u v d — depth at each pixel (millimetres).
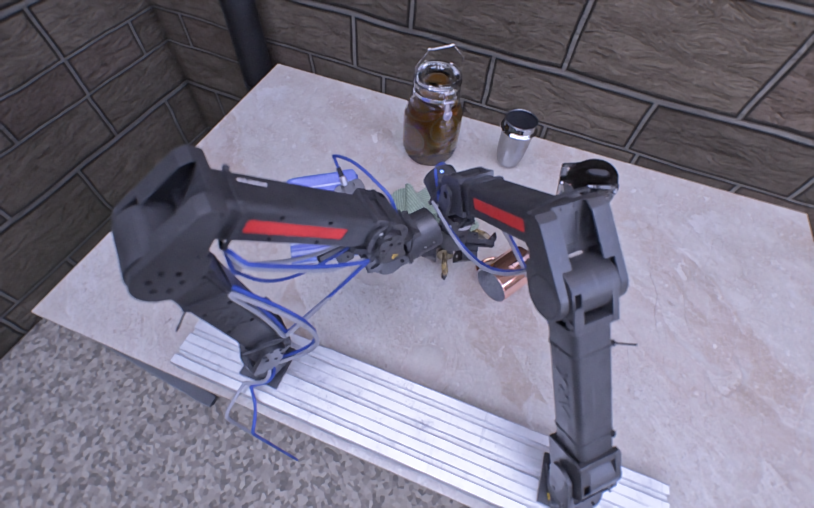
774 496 643
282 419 670
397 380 675
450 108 873
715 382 742
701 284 859
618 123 1172
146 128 1710
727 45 927
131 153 1686
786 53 896
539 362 746
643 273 867
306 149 1024
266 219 378
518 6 1039
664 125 1124
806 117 974
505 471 608
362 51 1330
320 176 946
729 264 892
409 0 1139
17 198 1348
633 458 664
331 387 670
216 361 677
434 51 1228
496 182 546
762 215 978
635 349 770
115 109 1554
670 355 767
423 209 594
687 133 1116
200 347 690
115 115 1563
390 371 723
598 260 416
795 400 731
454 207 619
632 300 829
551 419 691
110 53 1463
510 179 1002
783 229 956
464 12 1104
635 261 883
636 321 803
